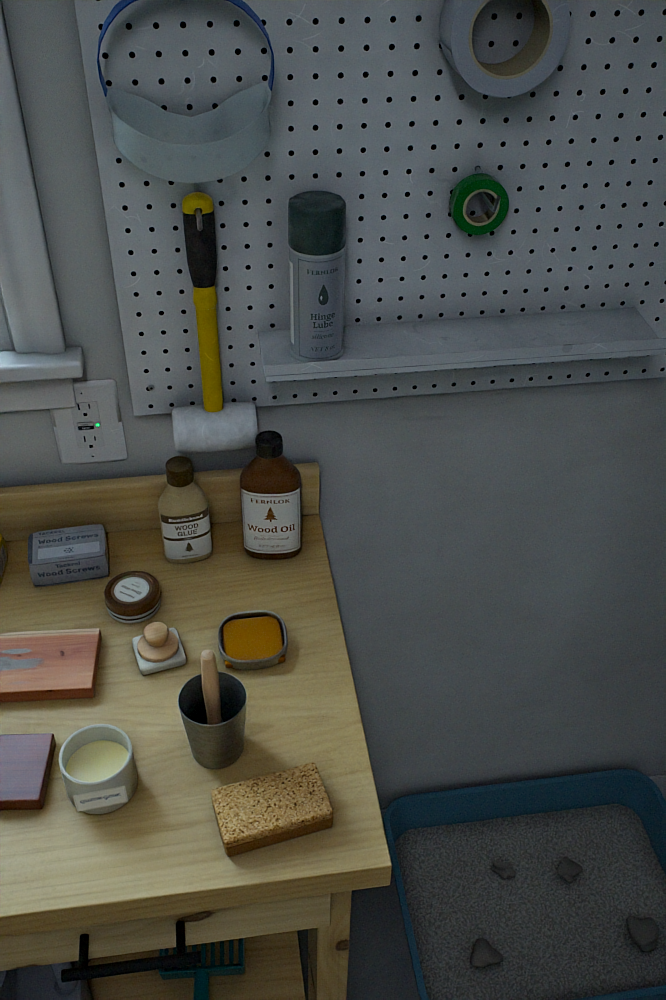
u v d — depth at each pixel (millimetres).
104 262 1097
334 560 1449
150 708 1092
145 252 1073
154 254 1076
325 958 1145
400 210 1085
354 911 1829
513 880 1817
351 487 1362
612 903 1788
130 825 981
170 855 957
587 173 1089
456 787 1888
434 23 964
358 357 1115
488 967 1693
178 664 1133
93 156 1021
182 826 981
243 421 1176
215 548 1292
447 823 1900
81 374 1141
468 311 1181
